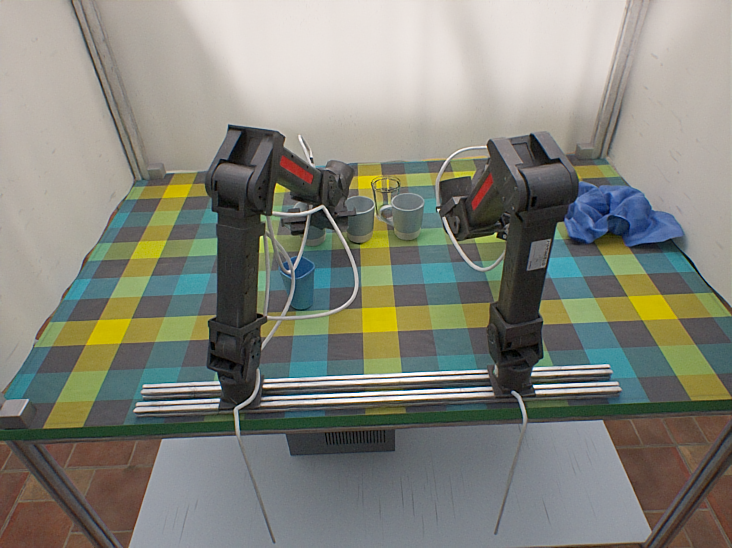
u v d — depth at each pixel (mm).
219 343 843
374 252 1254
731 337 1002
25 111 1080
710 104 1089
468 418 916
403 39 1378
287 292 1088
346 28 1358
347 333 1052
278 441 1624
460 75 1439
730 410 939
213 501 1483
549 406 899
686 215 1185
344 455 1578
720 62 1057
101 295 1173
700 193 1134
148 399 945
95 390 966
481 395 898
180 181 1559
